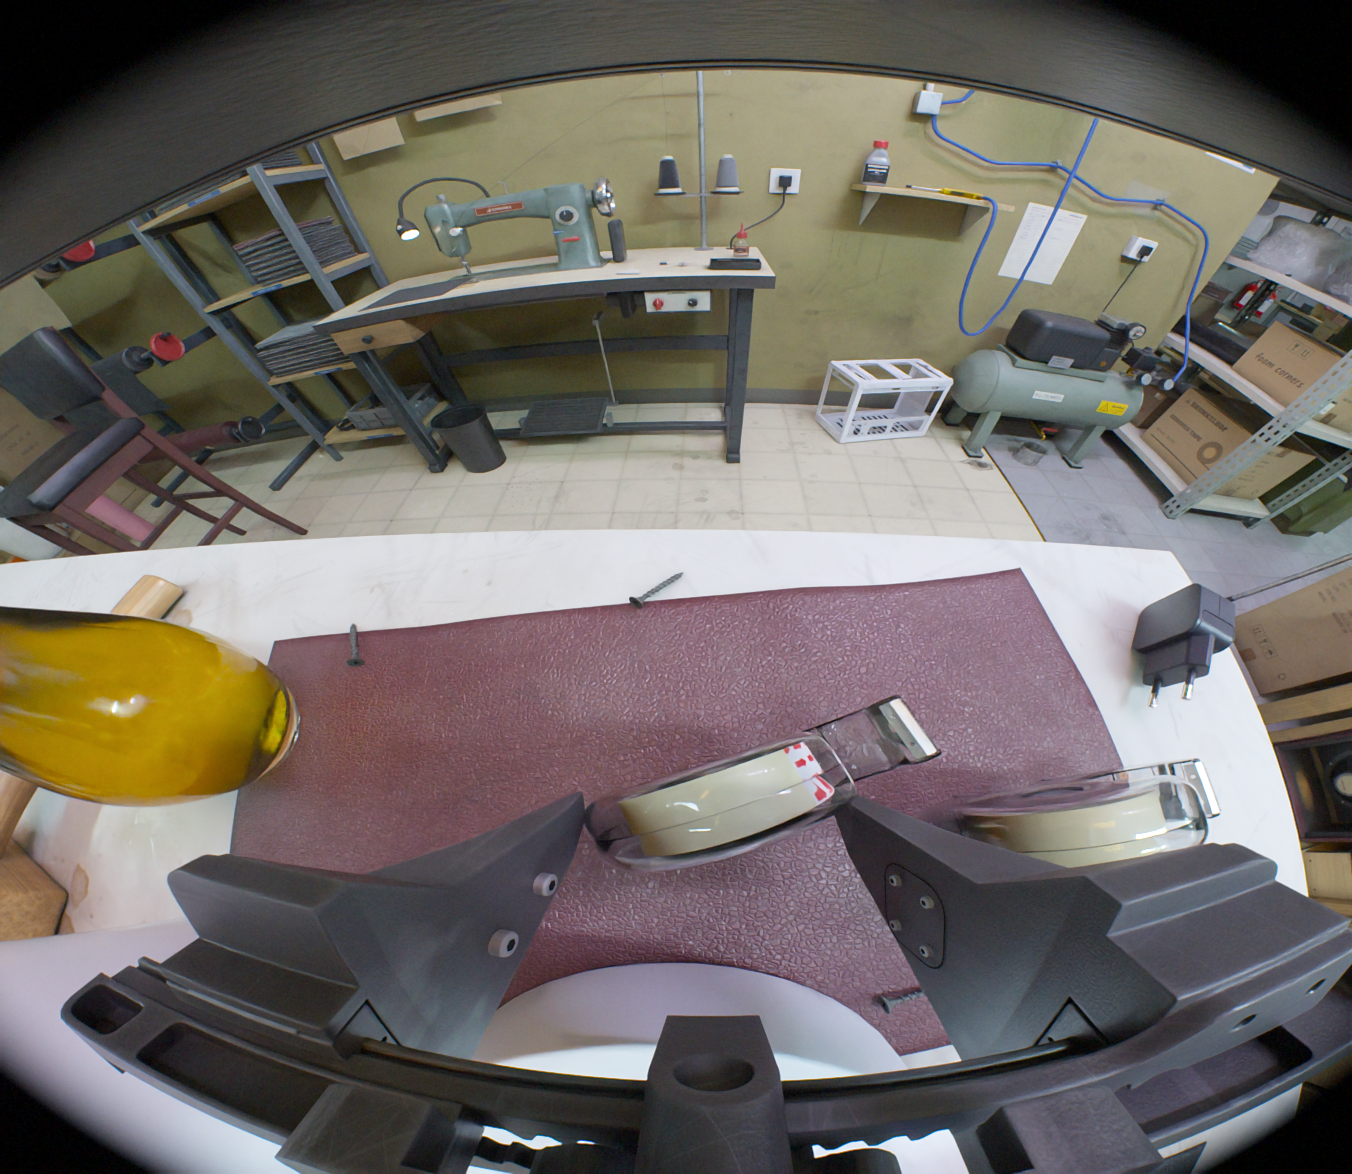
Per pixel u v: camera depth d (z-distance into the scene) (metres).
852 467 1.442
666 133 0.656
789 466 1.451
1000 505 1.321
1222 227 0.602
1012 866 0.053
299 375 1.190
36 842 0.120
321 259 0.858
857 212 0.891
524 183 0.830
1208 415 1.072
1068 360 1.051
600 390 1.667
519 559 0.213
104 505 1.241
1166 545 1.203
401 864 0.060
